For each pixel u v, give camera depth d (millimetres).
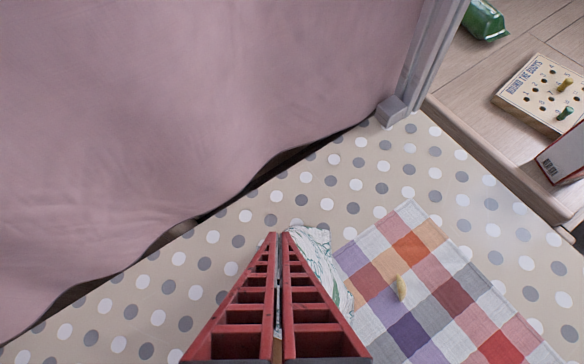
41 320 763
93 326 444
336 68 427
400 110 535
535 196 575
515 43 759
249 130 431
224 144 398
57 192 309
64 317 451
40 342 438
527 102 652
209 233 495
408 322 423
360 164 534
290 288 110
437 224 481
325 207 503
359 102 514
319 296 107
